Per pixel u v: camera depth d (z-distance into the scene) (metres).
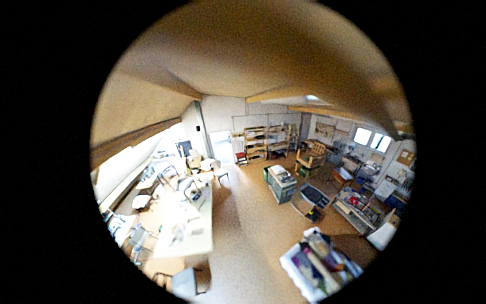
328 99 0.299
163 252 1.044
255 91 2.202
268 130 4.741
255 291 1.054
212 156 4.433
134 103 0.841
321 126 4.694
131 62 0.098
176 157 3.886
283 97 1.524
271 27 0.141
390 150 2.036
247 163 4.730
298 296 0.910
